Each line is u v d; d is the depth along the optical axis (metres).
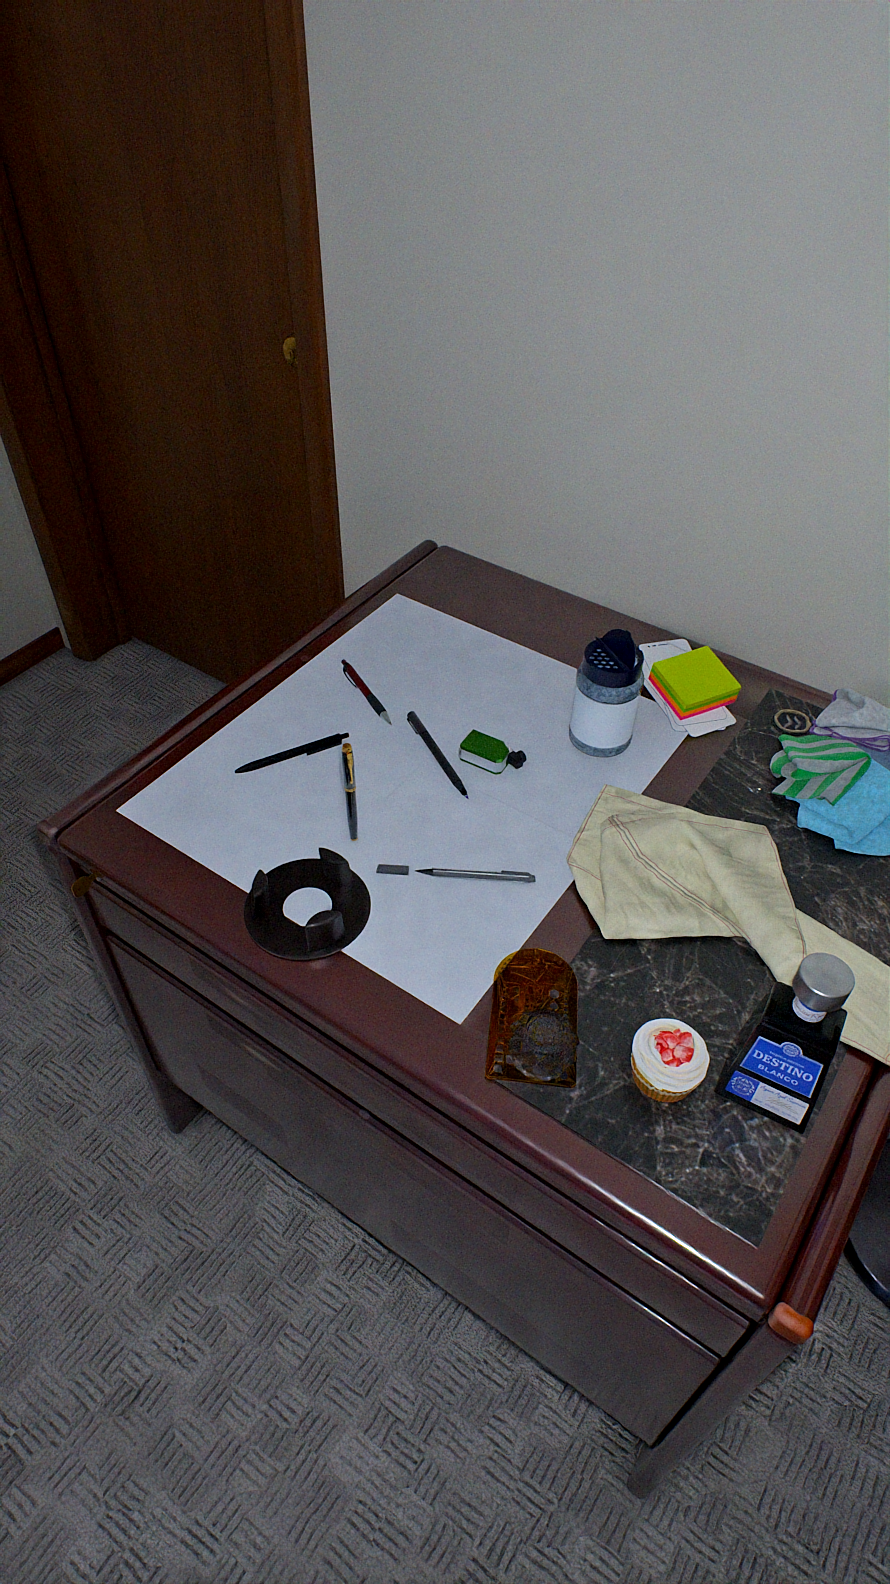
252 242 1.543
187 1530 1.236
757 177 0.970
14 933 1.883
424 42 1.081
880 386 1.018
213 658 2.366
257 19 1.314
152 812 1.072
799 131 0.926
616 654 1.071
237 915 0.975
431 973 0.928
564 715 1.192
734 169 0.977
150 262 1.699
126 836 1.048
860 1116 0.836
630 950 0.946
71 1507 1.252
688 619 1.334
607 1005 0.902
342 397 1.461
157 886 1.000
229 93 1.407
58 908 1.926
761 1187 0.785
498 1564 1.215
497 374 1.280
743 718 1.193
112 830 1.054
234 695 1.220
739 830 1.051
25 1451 1.294
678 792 1.102
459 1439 1.308
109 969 1.246
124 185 1.629
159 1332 1.396
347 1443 1.303
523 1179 0.880
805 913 0.979
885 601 1.154
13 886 1.964
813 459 1.104
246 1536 1.232
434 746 1.135
